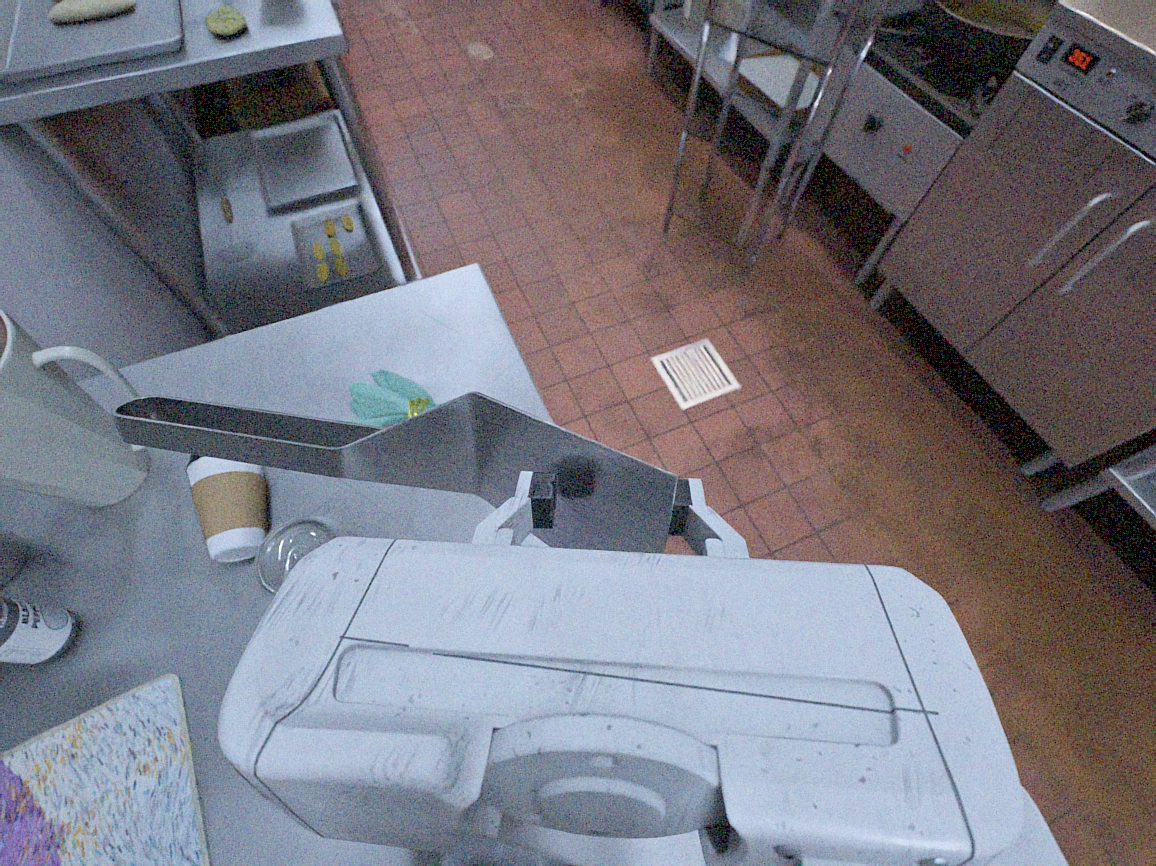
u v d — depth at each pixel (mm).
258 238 1662
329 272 1589
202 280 1589
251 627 473
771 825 107
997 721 122
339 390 597
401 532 516
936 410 1627
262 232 1675
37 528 519
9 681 452
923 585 151
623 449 1565
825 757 115
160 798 409
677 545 1424
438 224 2042
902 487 1505
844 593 149
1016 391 1402
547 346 1752
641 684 132
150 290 1254
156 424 243
